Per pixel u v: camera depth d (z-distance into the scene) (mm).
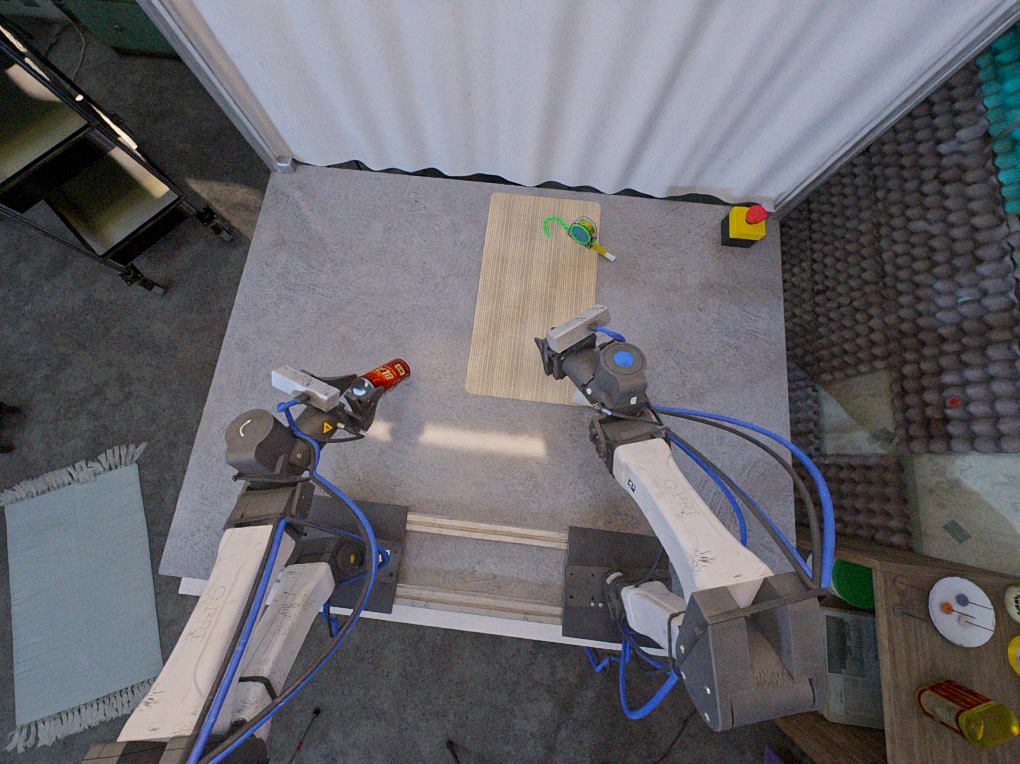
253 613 336
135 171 1754
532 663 1455
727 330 802
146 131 1995
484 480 737
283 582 496
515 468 742
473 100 706
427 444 752
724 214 862
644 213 863
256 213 1886
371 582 355
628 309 813
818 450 1441
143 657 1461
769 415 762
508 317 806
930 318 1083
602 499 728
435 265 837
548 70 617
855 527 1239
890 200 1244
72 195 1728
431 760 1388
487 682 1442
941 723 697
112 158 1770
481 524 691
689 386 776
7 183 1204
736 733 1403
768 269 832
